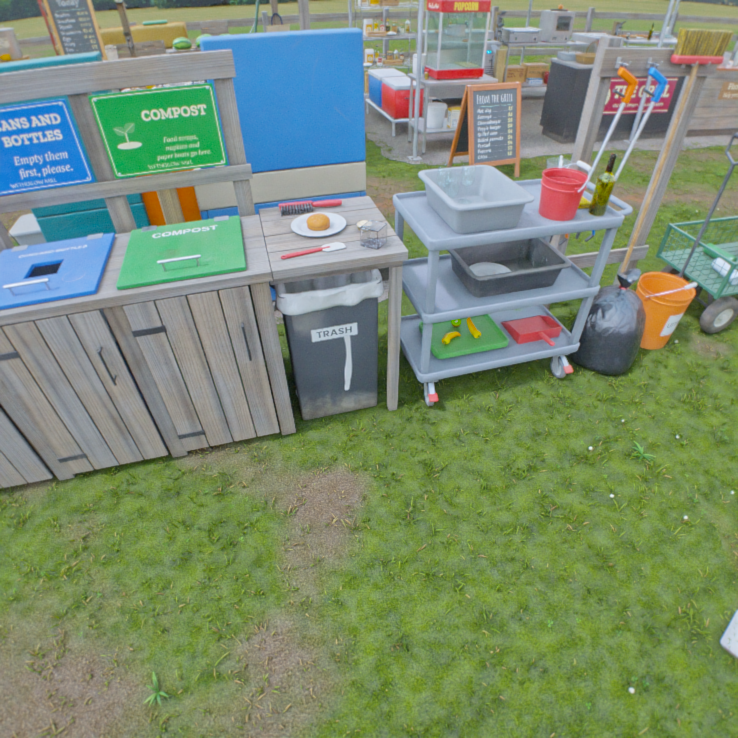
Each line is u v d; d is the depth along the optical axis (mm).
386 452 2174
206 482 2058
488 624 1594
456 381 2527
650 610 1614
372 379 2261
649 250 3615
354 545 1831
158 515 1934
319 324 1961
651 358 2651
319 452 2179
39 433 1861
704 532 1833
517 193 1884
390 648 1547
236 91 2200
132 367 1779
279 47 2126
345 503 1974
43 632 1574
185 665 1507
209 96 1669
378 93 6337
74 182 1728
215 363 1849
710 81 5674
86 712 1395
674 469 2070
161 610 1642
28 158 1630
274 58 2151
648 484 2015
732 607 1606
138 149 1719
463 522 1899
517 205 1817
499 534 1856
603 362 2483
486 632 1569
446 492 2008
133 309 1603
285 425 2217
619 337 2377
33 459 1916
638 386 2479
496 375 2559
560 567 1747
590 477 2050
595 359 2505
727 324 2784
